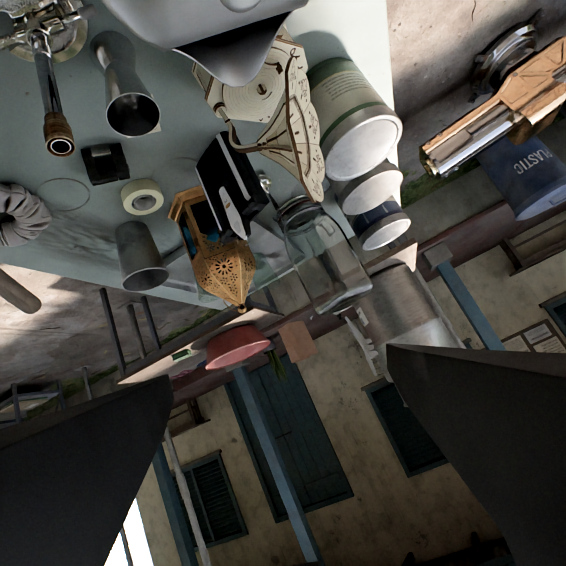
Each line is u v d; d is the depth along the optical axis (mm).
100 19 273
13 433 62
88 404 81
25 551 55
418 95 1700
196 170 471
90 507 71
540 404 55
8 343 2219
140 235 509
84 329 2517
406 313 1013
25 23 234
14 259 481
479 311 2709
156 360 1805
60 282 1860
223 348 1730
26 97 301
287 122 249
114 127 276
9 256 472
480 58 1556
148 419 98
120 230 511
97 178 387
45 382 3190
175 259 637
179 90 361
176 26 161
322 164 356
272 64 310
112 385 3767
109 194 451
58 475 64
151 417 99
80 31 268
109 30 283
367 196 543
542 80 1505
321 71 396
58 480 64
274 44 305
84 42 277
